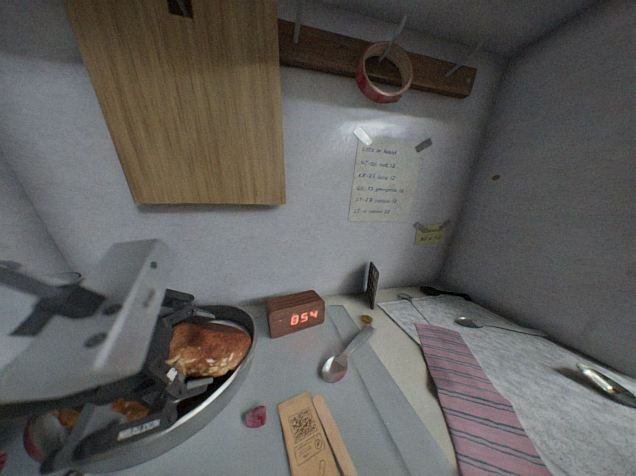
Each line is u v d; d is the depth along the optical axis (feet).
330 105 0.918
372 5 0.778
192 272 1.063
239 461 0.497
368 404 0.639
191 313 0.663
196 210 0.947
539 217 0.974
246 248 1.088
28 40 0.626
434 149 1.147
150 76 0.652
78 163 0.771
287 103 0.872
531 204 1.001
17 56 0.633
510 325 1.052
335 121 0.951
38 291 0.179
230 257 1.085
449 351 0.856
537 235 0.987
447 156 1.187
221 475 0.471
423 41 0.913
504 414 0.591
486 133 1.182
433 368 0.775
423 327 1.018
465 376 0.732
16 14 0.601
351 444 0.534
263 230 1.073
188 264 1.040
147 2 0.591
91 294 0.227
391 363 0.806
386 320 1.102
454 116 1.098
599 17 0.759
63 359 0.187
